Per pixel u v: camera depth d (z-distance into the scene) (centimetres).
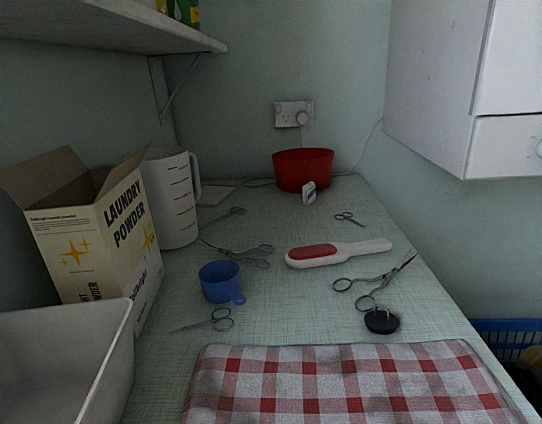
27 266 41.4
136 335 41.5
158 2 57.3
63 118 49.4
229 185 95.4
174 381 35.6
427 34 61.7
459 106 51.6
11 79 40.3
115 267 37.4
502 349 131.3
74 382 36.0
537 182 102.9
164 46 61.4
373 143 99.1
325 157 83.9
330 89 93.0
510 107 46.8
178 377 36.1
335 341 39.4
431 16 59.7
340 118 96.3
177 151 65.3
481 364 34.1
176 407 32.8
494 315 125.9
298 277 52.1
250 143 100.2
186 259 59.5
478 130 47.9
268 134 98.9
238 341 40.4
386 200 106.9
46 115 45.9
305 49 88.8
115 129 64.4
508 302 123.1
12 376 35.1
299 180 85.3
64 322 34.5
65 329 34.7
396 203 107.3
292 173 84.6
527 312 124.8
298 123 93.5
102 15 29.9
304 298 47.2
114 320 35.0
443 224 110.0
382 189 105.4
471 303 123.8
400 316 42.6
